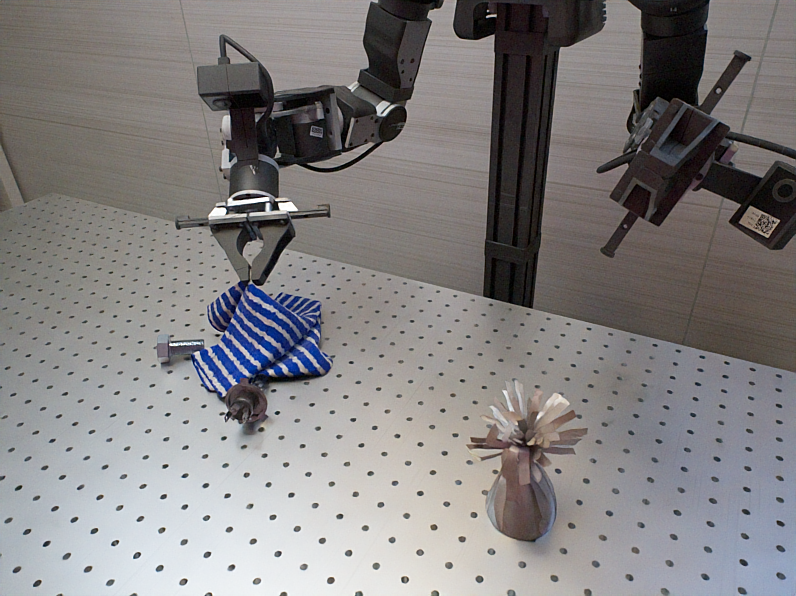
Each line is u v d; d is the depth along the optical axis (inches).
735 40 34.66
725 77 16.91
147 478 21.30
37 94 66.49
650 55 25.68
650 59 25.81
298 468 21.52
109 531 19.46
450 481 20.85
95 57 59.43
